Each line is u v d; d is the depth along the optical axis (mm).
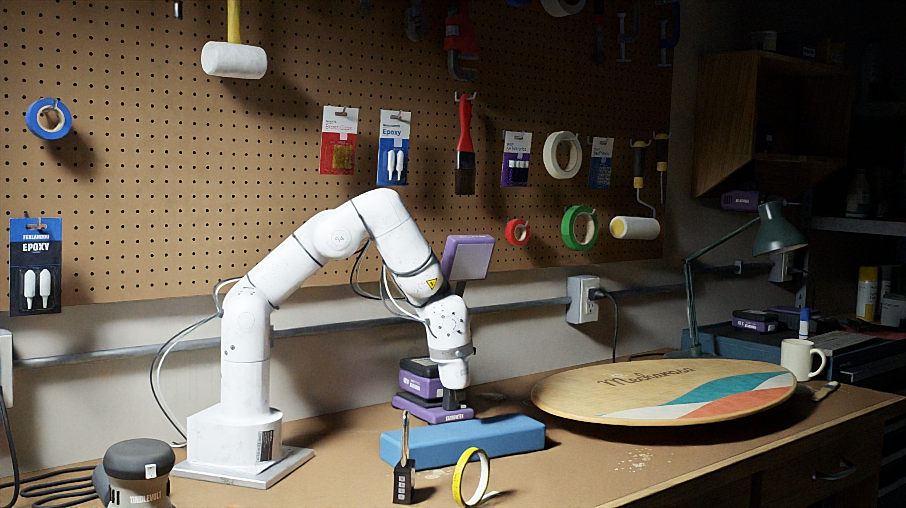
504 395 2031
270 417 1494
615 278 2449
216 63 1505
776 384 1962
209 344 1626
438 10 1911
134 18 1478
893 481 2596
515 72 2083
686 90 2591
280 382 1761
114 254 1492
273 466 1478
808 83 2969
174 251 1562
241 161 1633
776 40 2584
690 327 2432
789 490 1823
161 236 1544
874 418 2021
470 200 2024
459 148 1929
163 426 1605
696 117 2624
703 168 2613
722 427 1835
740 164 2524
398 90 1859
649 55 2418
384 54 1826
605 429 1794
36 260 1364
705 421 1676
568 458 1609
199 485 1419
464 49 1893
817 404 2044
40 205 1407
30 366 1421
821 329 2682
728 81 2542
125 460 1148
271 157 1674
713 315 2800
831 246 3299
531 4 2098
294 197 1715
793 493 1836
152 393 1586
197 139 1572
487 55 2018
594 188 2251
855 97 3318
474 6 1979
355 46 1777
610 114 2330
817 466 1899
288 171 1701
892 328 2828
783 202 2550
